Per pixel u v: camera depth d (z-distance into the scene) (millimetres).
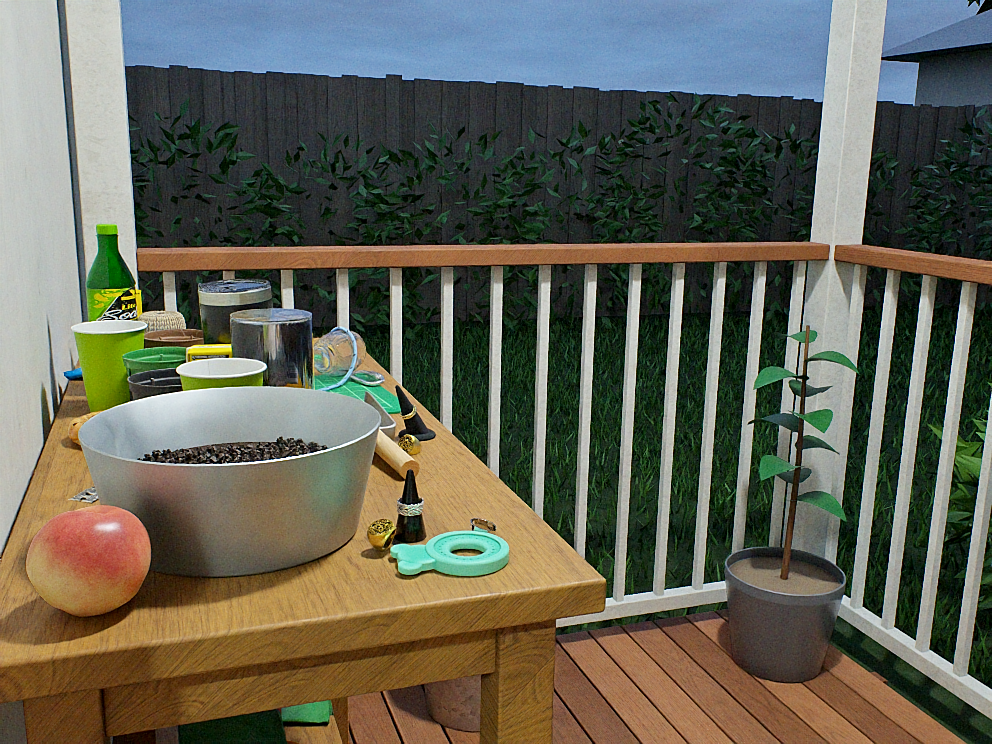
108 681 640
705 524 2440
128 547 665
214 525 721
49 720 662
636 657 2332
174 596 712
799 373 2494
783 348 6457
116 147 1759
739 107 7798
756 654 2232
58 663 626
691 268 7976
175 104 6372
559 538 837
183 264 1848
